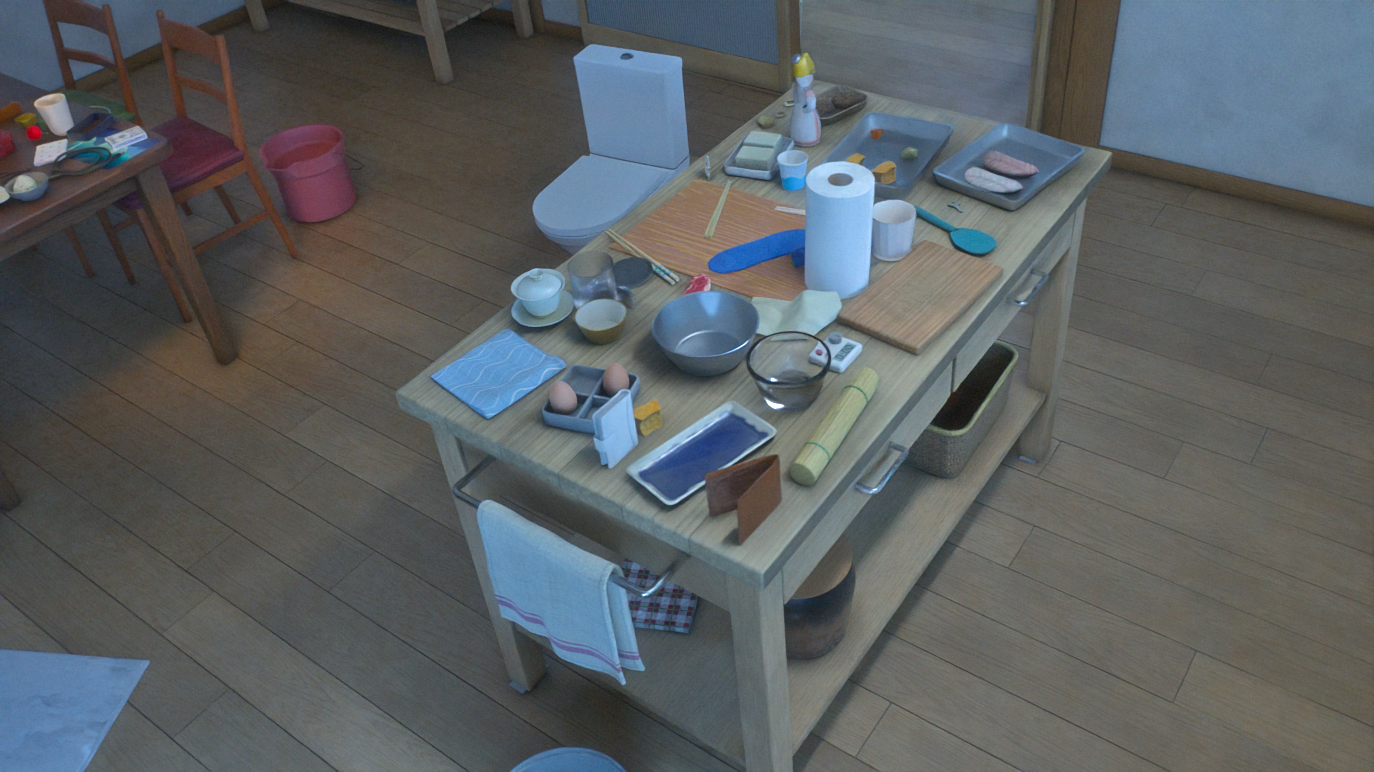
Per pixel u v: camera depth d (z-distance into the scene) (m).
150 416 3.394
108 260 4.109
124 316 3.820
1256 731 2.295
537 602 1.960
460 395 1.978
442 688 2.551
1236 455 2.882
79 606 2.836
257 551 2.928
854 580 2.202
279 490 3.097
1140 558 2.658
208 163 3.609
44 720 2.577
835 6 5.286
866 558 2.431
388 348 3.549
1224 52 3.557
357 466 3.143
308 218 4.166
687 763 2.353
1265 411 2.993
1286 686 2.367
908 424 2.014
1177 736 2.302
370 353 3.538
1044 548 2.706
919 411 2.039
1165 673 2.416
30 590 2.893
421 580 2.802
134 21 5.370
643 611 2.354
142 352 3.650
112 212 4.383
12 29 4.951
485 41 5.334
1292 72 3.470
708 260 2.236
